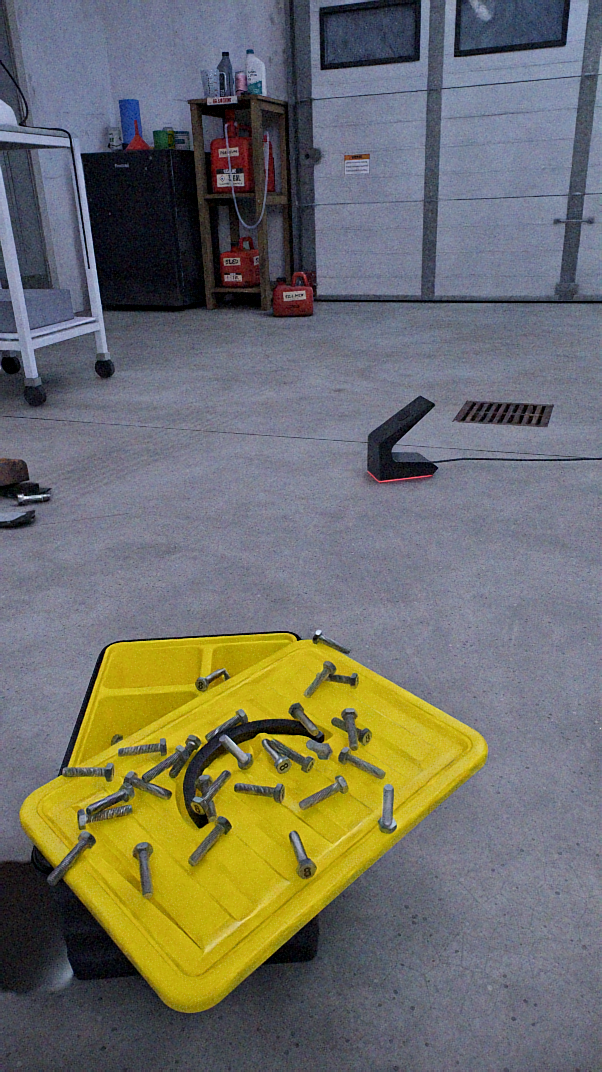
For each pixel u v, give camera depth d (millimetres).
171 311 4653
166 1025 625
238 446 2070
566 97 4018
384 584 1308
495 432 2109
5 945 696
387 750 674
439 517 1571
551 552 1402
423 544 1452
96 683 796
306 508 1641
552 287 4371
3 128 2296
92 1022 630
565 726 949
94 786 644
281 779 646
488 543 1447
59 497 1752
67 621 1229
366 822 605
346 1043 607
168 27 4599
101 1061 602
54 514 1656
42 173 4349
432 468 1791
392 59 4213
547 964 663
